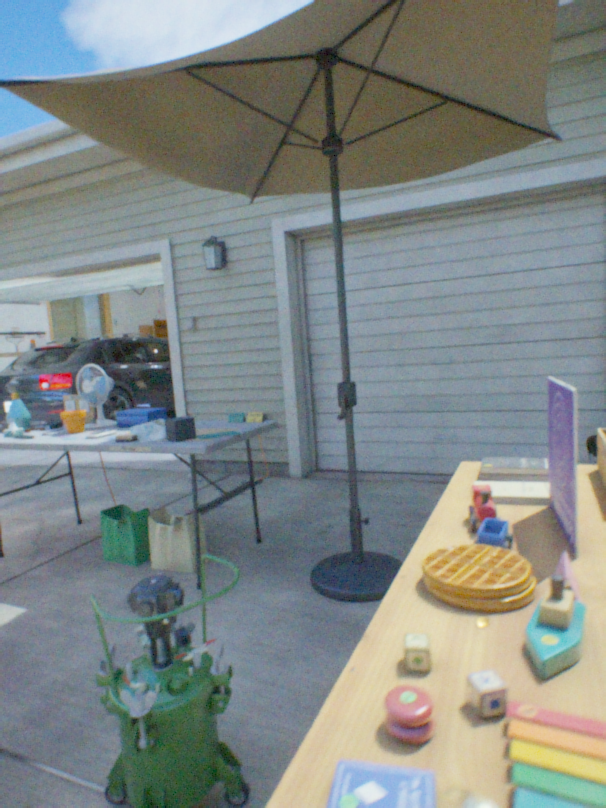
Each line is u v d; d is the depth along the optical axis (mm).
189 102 2269
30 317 9719
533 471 1456
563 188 3651
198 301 4849
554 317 3867
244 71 2261
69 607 2493
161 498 4278
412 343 4320
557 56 3444
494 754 528
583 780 491
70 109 2061
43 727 1683
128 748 1242
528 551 1005
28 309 9684
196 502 2566
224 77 2232
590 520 1142
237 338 4741
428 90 2490
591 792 454
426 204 3884
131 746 1234
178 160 2573
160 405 8844
